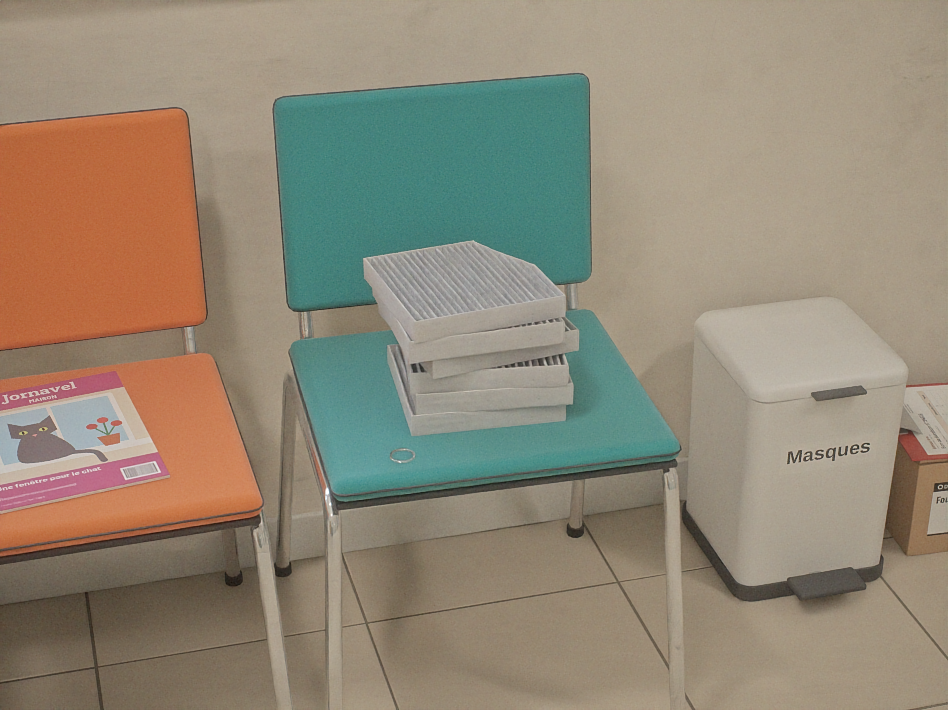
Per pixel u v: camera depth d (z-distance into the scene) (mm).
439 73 2481
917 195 2792
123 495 2085
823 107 2673
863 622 2637
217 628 2624
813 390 2524
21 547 2017
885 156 2743
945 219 2828
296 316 2597
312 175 2359
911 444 2742
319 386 2320
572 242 2477
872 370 2547
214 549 2730
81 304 2329
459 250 2297
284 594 2700
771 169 2698
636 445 2190
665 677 2523
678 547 2288
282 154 2343
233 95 2415
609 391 2308
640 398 2291
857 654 2569
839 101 2675
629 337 2770
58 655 2567
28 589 2674
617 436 2206
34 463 2139
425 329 2122
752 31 2582
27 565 2654
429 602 2683
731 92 2619
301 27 2397
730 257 2752
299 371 2368
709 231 2720
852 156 2726
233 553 2676
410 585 2722
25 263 2290
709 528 2765
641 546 2815
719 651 2575
